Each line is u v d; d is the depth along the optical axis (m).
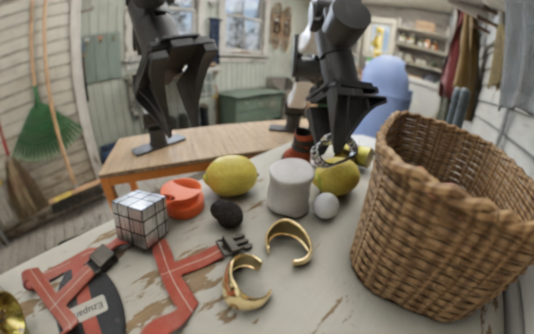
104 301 0.165
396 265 0.172
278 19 2.709
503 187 0.204
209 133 0.811
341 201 0.380
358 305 0.199
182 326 0.168
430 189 0.122
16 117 0.615
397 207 0.157
